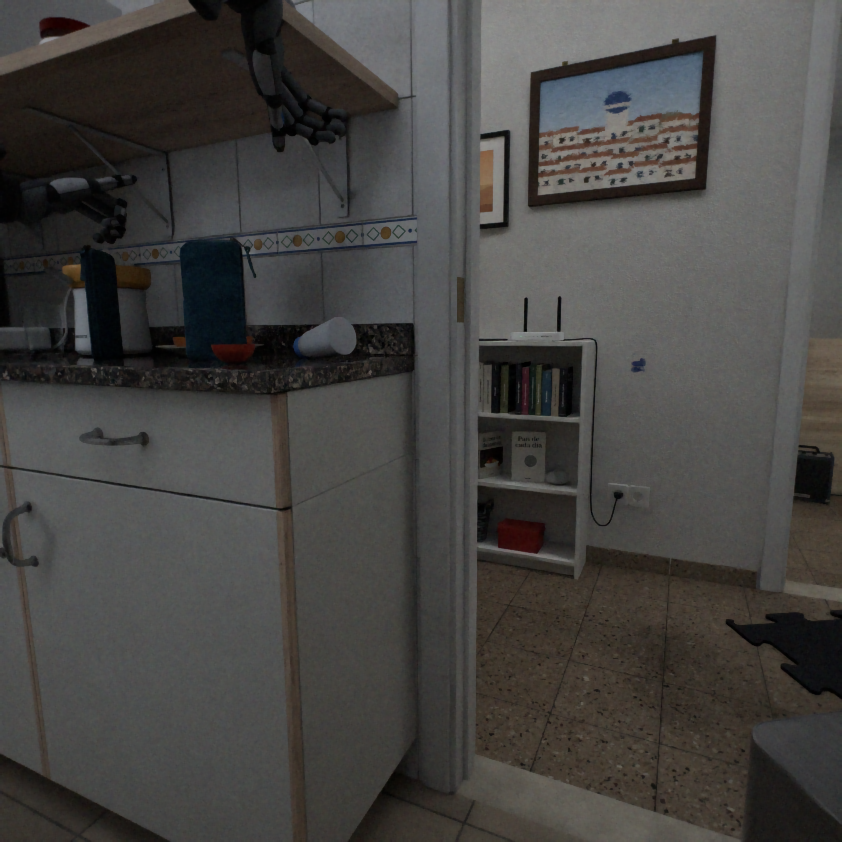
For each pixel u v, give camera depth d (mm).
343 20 1017
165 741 913
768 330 1932
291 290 1151
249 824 856
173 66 833
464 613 1142
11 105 971
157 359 984
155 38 753
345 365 844
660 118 1969
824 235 4653
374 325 1068
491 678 1547
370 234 1056
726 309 1976
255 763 830
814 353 3159
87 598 945
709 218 1957
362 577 938
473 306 1054
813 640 1702
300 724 801
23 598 1026
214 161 1185
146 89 911
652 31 1947
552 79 2098
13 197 741
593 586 2092
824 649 1654
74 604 963
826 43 1748
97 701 976
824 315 4732
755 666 1591
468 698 1168
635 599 1990
